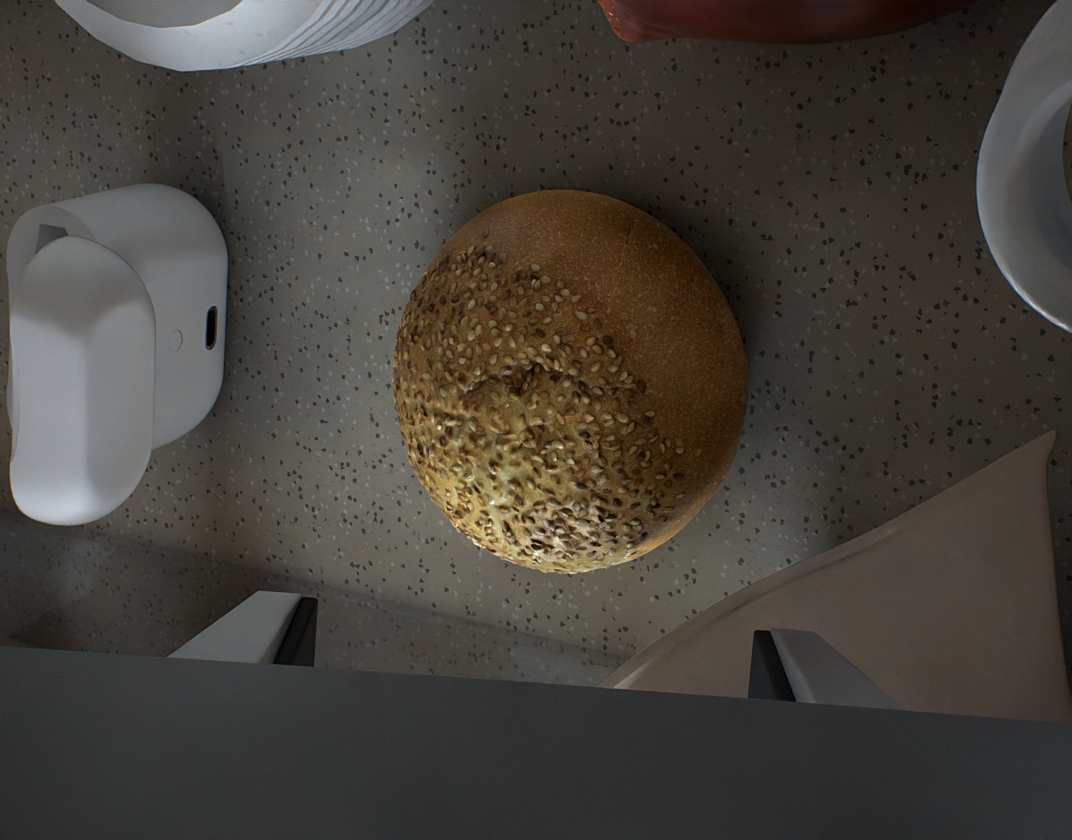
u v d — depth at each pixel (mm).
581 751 136
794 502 393
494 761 133
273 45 384
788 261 381
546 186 406
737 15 331
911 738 144
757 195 381
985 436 368
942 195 361
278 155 441
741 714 146
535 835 121
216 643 209
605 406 372
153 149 461
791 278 381
